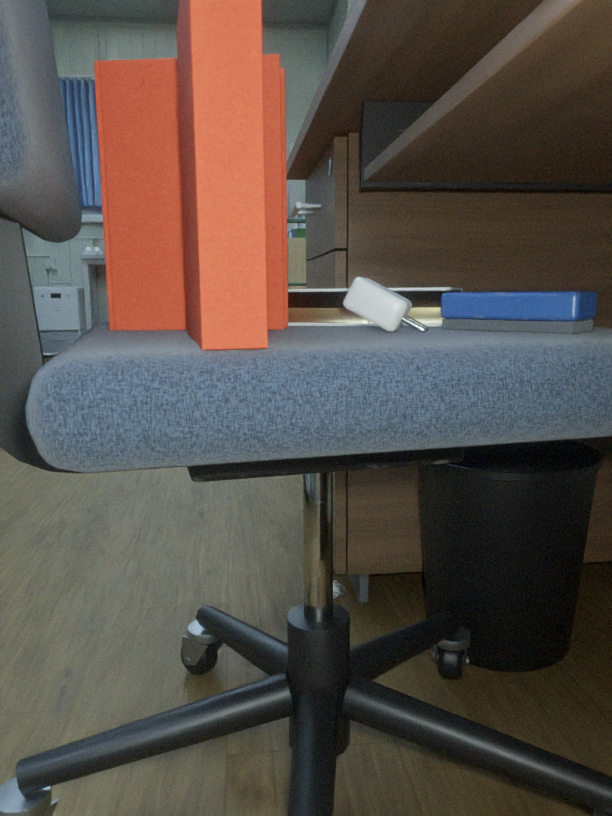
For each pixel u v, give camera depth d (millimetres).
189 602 1100
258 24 333
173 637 989
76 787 690
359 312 475
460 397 374
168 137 518
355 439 367
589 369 396
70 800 672
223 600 1106
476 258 1013
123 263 538
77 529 1447
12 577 1204
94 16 5221
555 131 562
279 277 530
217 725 605
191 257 408
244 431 349
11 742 760
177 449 344
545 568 853
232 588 1151
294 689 623
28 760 584
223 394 343
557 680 871
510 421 387
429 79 726
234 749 745
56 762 580
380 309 470
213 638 860
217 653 892
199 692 852
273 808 659
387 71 699
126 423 332
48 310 5323
